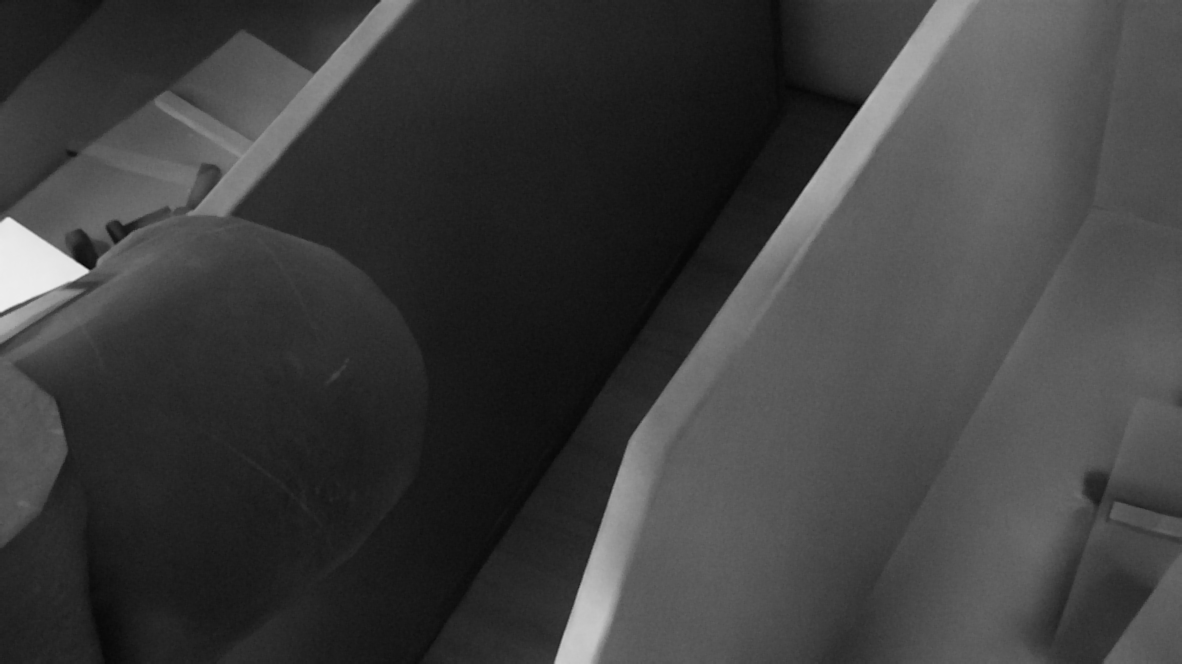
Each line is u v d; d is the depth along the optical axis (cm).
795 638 15.4
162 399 7.0
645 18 17.5
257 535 7.2
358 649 16.7
